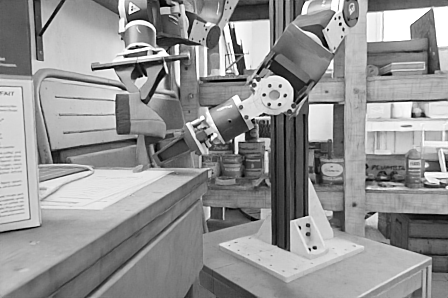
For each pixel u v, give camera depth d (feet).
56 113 2.532
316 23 1.842
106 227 0.895
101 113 3.095
